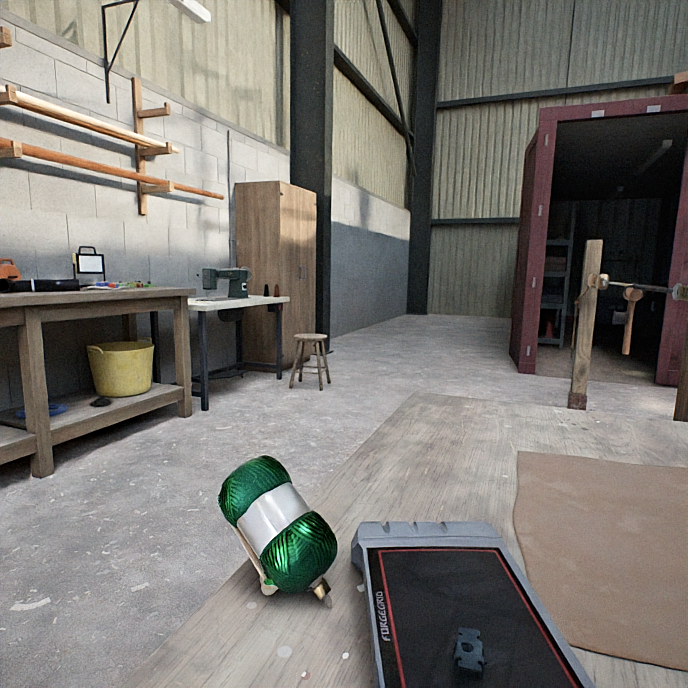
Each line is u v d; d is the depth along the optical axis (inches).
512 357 219.43
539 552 16.31
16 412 100.20
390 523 15.40
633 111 166.15
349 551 16.33
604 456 25.26
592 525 18.26
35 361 87.77
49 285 94.49
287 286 183.16
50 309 90.19
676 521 18.64
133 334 132.72
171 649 12.02
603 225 377.48
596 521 18.56
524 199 213.89
